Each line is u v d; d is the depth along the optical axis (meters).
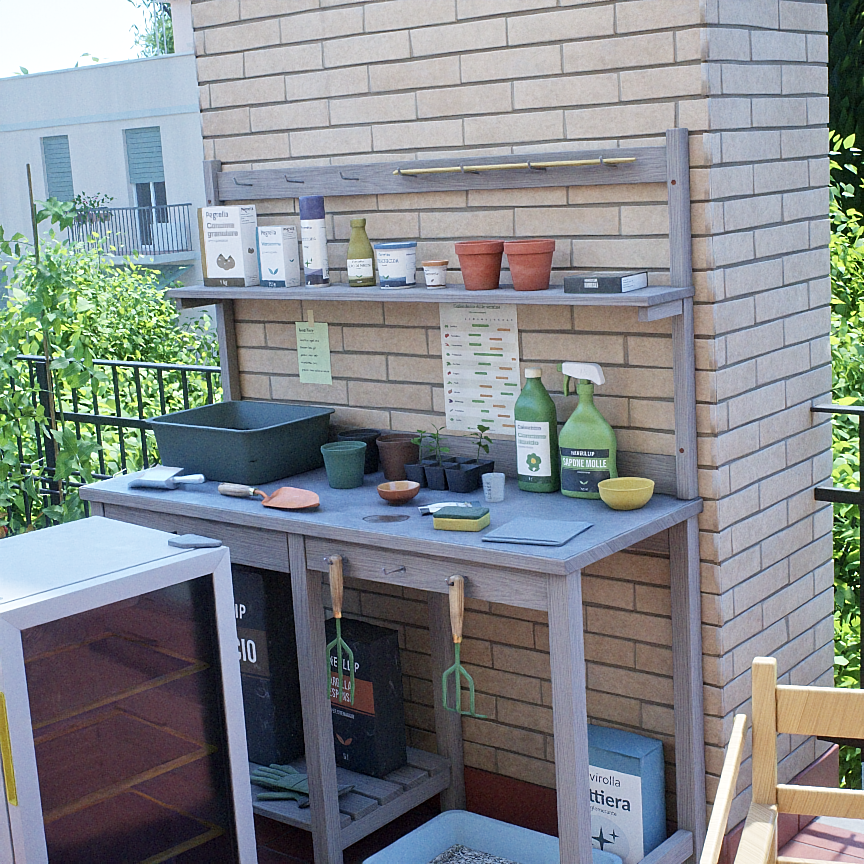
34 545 2.797
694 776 2.954
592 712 3.152
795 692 1.721
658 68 2.770
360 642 3.252
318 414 3.329
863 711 1.700
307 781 3.226
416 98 3.150
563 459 2.932
